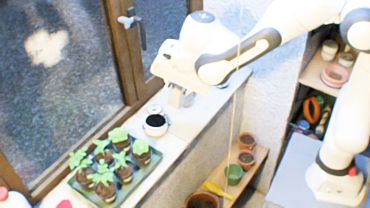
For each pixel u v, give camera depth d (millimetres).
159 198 1313
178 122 1328
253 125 1781
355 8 668
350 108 851
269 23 785
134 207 1165
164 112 1370
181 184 1452
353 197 1086
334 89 1374
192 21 916
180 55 1004
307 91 1811
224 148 1750
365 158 1220
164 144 1254
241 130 1862
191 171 1487
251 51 821
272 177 1990
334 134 887
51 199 1102
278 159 1888
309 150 1268
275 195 1141
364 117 833
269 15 792
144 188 1124
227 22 1469
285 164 1230
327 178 1071
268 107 1635
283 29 782
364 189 1115
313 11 731
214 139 1569
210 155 1611
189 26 926
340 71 1425
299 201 1117
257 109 1691
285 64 1421
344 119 864
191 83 1101
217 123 1513
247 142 1748
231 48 841
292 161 1238
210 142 1538
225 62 861
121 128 1348
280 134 1700
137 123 1334
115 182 1140
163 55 1036
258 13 1344
